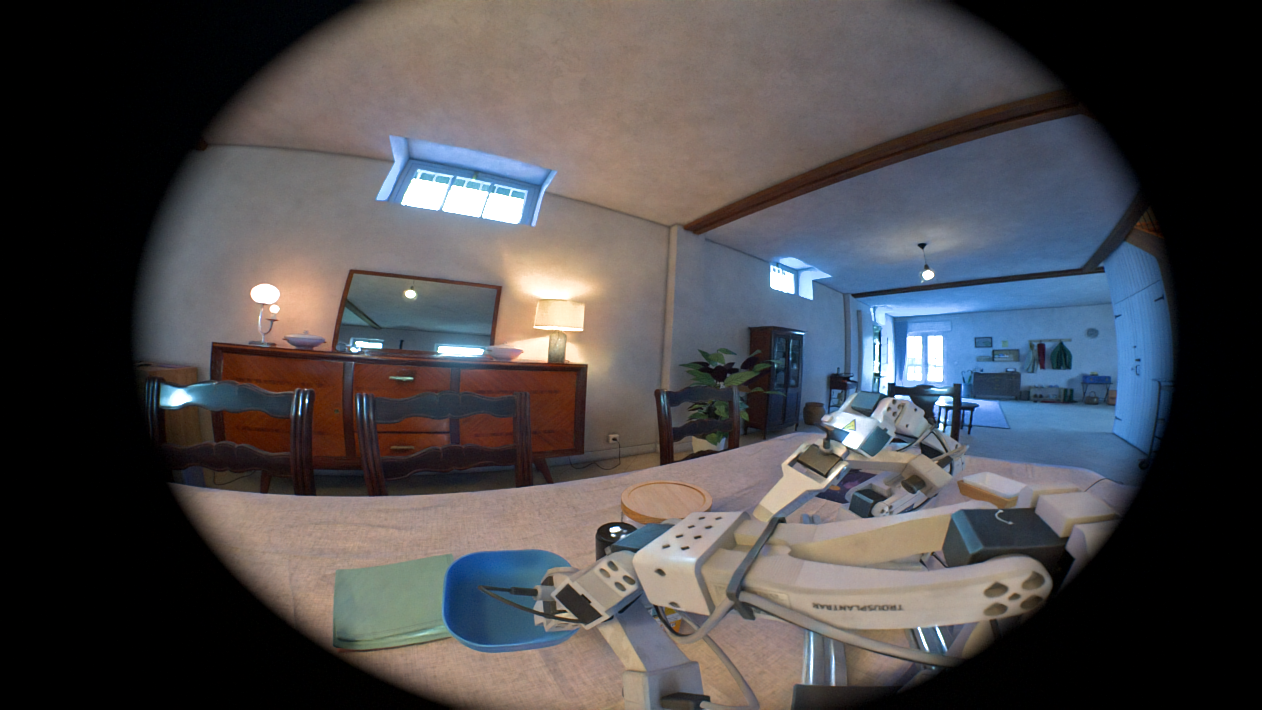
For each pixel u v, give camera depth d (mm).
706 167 1764
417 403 624
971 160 1147
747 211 2270
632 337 2513
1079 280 2371
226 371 712
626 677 61
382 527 269
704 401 1259
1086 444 1396
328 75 608
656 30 707
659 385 2634
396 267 1552
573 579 101
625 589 93
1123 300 1353
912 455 185
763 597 64
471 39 663
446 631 134
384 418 550
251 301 1017
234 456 314
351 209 1357
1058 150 744
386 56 629
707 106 1178
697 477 593
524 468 760
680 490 401
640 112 1248
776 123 1253
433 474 1564
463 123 1227
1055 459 1334
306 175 1140
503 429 1474
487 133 1349
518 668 112
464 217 1793
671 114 1258
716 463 672
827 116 1128
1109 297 2611
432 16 488
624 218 2533
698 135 1429
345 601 124
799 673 108
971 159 1138
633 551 105
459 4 463
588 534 361
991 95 638
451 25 561
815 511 427
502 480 1660
